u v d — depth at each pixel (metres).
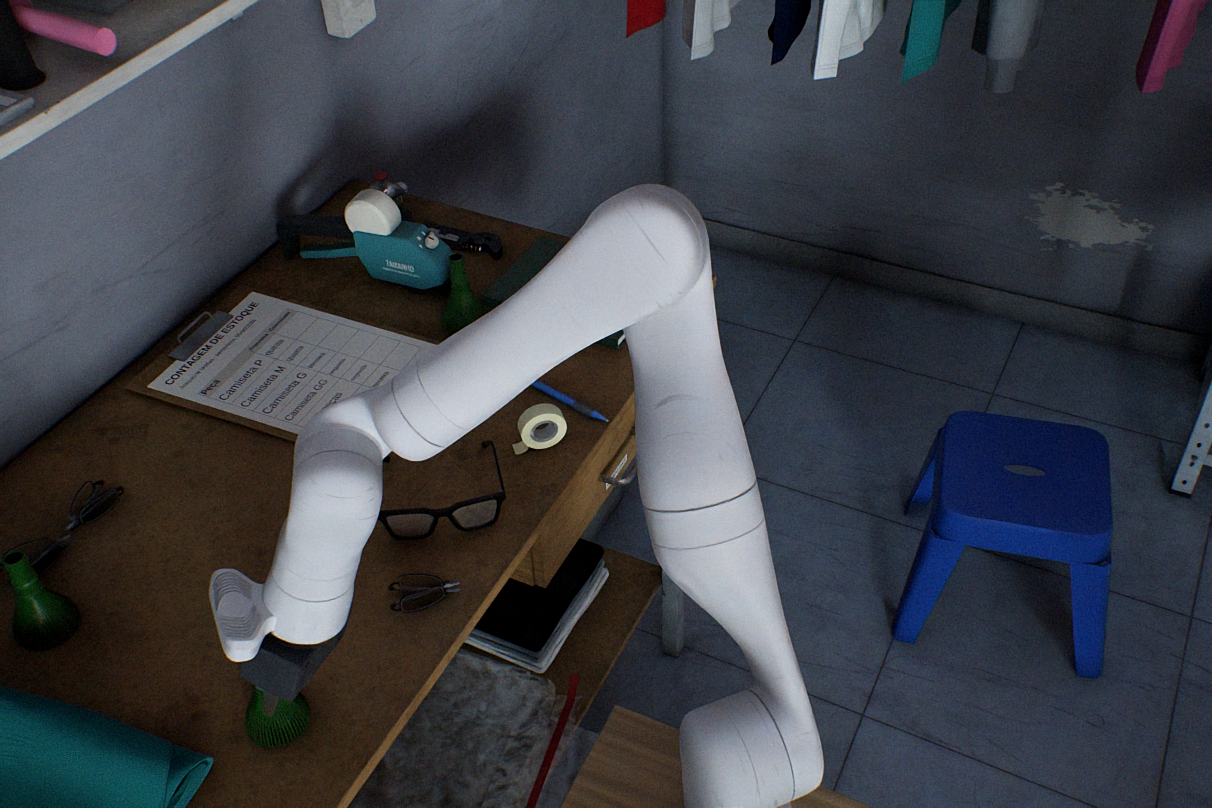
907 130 2.812
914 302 3.042
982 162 2.783
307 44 1.803
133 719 1.259
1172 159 2.608
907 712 2.202
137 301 1.641
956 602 2.374
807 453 2.671
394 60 1.999
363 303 1.740
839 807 1.331
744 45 2.859
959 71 2.681
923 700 2.219
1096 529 2.103
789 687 1.016
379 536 1.423
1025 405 2.767
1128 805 2.077
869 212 2.982
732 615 0.999
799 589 2.402
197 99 1.641
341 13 1.800
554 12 2.427
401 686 1.275
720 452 0.968
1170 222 2.690
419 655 1.302
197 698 1.273
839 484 2.602
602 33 2.638
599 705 2.221
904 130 2.815
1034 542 2.122
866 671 2.264
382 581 1.375
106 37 1.206
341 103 1.906
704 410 0.977
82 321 1.570
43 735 1.201
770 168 3.026
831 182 2.977
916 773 2.117
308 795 1.191
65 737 1.197
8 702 1.216
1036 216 2.807
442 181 2.222
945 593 2.390
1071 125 2.651
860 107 2.827
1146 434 2.694
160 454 1.529
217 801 1.191
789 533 2.506
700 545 0.970
